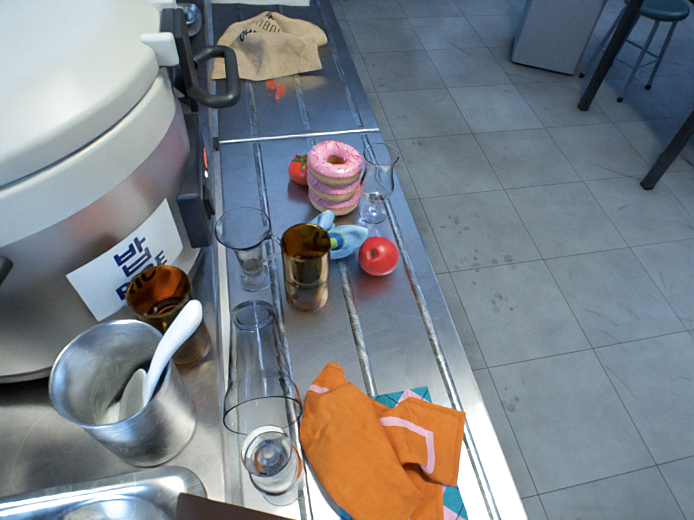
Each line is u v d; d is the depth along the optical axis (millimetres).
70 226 409
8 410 527
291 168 824
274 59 1044
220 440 524
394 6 3150
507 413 1494
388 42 2853
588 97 2483
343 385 577
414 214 1995
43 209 378
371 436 555
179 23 451
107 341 460
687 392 1578
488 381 1557
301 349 656
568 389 1558
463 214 2014
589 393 1554
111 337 458
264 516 487
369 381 631
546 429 1471
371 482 527
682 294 1831
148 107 431
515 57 2762
